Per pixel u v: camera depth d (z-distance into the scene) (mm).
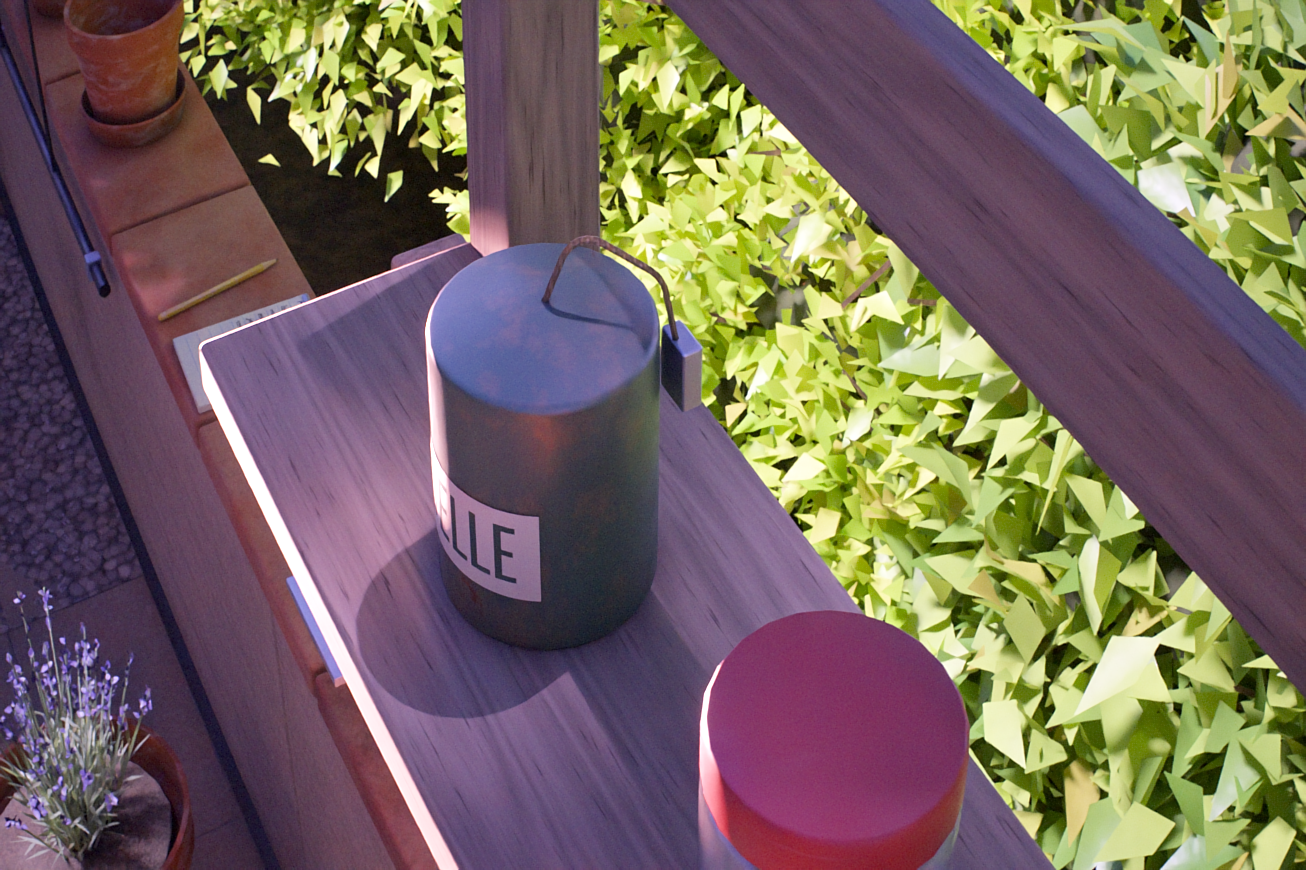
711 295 1942
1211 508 478
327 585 697
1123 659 1389
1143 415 495
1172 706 1513
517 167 782
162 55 2243
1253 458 458
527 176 787
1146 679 1455
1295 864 1412
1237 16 1389
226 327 2031
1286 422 444
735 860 616
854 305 1865
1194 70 1435
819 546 1796
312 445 749
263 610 1920
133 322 2232
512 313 648
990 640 1630
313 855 2007
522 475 637
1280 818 1345
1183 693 1483
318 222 3085
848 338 1647
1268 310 1313
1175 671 1515
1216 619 1316
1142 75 1449
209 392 793
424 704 660
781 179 2040
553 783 637
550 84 772
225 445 1915
